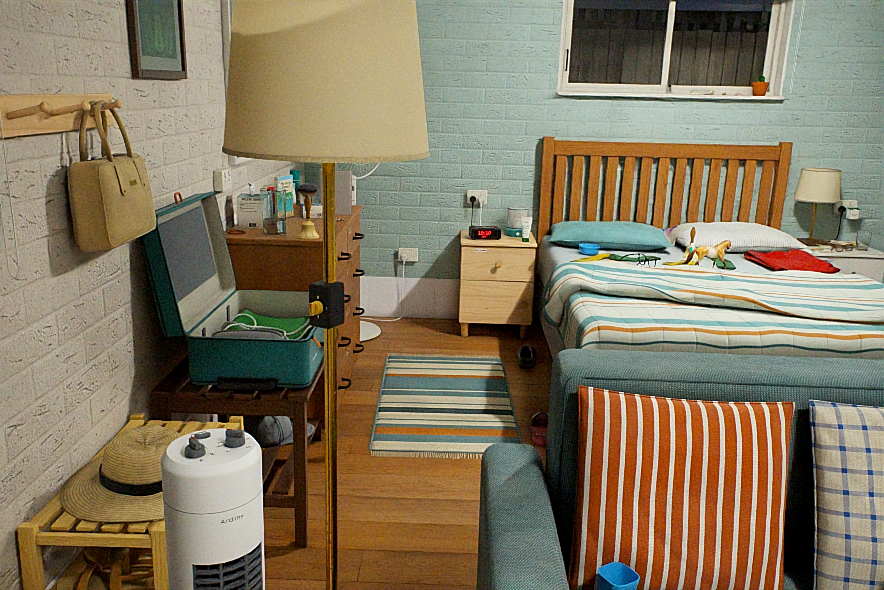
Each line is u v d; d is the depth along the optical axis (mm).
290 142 1198
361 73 1197
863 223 4651
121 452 1779
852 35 4388
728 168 4528
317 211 3391
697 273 3584
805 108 4492
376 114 1217
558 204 4604
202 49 2774
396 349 4271
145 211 1995
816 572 1532
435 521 2605
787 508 1648
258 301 2835
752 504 1469
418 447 3113
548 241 4413
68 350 1881
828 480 1515
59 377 1843
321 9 1167
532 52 4448
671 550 1482
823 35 4391
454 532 2543
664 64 4539
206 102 2832
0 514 1633
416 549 2446
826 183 4360
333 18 1172
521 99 4514
